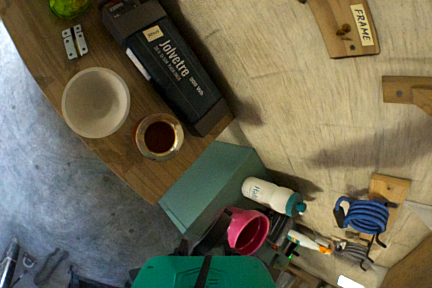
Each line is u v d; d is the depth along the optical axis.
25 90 0.656
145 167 0.379
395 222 0.302
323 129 0.322
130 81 0.336
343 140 0.300
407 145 0.188
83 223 0.972
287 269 2.594
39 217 0.765
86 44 0.265
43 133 0.779
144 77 0.352
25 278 0.596
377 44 0.135
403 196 0.226
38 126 0.752
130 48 0.283
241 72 0.366
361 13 0.123
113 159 0.336
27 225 0.695
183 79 0.348
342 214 0.317
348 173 0.348
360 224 0.317
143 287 0.082
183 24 0.356
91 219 1.009
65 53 0.243
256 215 0.436
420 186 0.194
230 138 0.652
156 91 0.365
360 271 0.744
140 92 0.352
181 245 0.177
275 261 0.772
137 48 0.284
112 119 0.296
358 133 0.262
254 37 0.276
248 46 0.300
